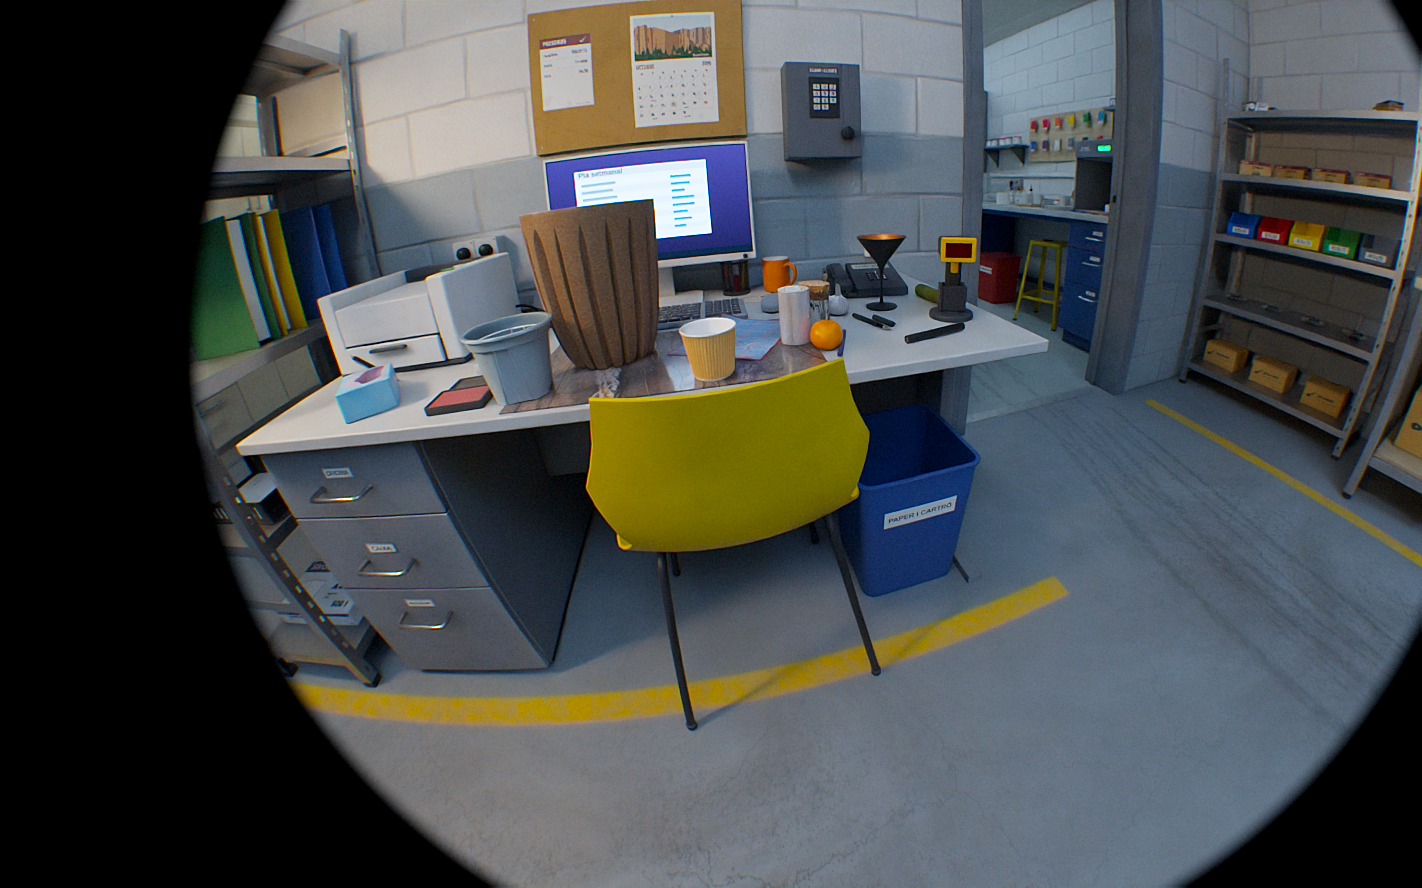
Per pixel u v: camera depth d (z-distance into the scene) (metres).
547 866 0.388
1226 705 0.599
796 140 1.146
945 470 0.924
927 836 0.501
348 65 0.718
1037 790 0.551
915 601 1.029
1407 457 0.885
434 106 0.881
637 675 0.810
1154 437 1.643
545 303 0.640
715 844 0.486
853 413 0.618
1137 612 0.893
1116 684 0.726
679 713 0.733
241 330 0.515
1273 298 1.814
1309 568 0.852
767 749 0.672
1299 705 0.526
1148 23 1.413
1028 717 0.698
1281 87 1.507
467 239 1.034
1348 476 1.154
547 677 0.764
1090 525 1.222
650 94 1.054
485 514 0.705
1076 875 0.389
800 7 1.093
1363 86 1.106
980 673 0.816
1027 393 2.120
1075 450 1.620
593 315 0.644
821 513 0.699
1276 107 1.569
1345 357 1.442
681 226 1.059
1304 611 0.735
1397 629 0.557
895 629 0.951
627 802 0.537
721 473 0.552
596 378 0.669
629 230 0.647
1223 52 1.562
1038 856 0.436
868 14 1.149
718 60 1.073
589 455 1.065
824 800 0.575
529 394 0.587
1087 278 2.471
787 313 0.765
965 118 1.333
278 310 0.606
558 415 0.571
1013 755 0.627
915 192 1.387
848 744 0.683
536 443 1.007
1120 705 0.677
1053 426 1.806
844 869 0.454
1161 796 0.475
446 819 0.402
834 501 0.691
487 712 0.644
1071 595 0.986
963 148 1.377
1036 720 0.689
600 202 0.984
